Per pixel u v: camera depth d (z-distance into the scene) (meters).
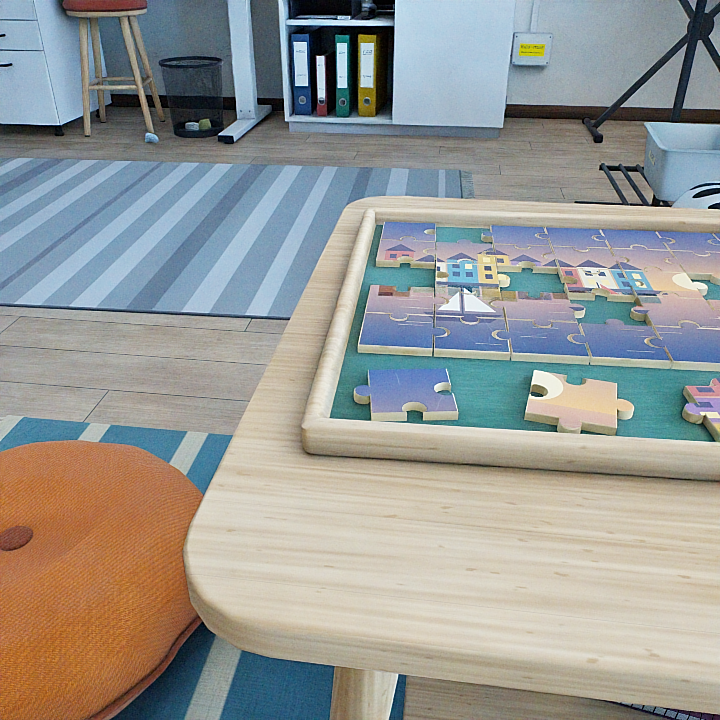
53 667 0.643
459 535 0.310
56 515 0.795
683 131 1.839
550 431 0.366
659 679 0.253
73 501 0.808
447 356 0.432
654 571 0.292
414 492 0.335
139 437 1.127
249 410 0.394
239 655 0.780
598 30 3.020
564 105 3.190
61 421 1.165
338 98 2.897
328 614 0.274
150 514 0.790
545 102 3.200
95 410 1.202
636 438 0.339
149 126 2.928
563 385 0.394
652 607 0.276
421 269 0.550
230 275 1.679
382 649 0.267
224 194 2.228
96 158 2.632
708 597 0.281
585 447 0.337
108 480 0.836
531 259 0.553
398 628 0.268
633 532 0.312
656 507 0.326
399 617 0.273
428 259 0.553
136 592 0.709
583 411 0.372
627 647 0.261
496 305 0.482
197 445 1.109
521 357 0.427
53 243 1.862
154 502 0.807
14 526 0.790
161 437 1.127
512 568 0.294
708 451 0.332
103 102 3.108
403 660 0.268
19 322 1.483
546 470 0.349
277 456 0.359
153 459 0.905
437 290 0.509
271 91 3.348
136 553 0.739
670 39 2.999
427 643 0.263
